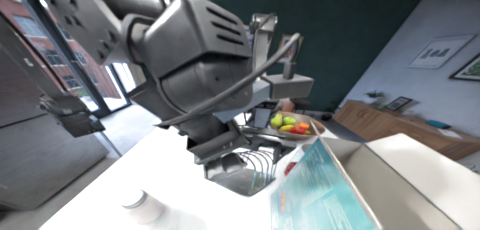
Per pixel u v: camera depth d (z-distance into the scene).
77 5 0.080
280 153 0.282
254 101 0.145
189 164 0.429
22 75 0.796
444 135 1.270
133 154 0.447
